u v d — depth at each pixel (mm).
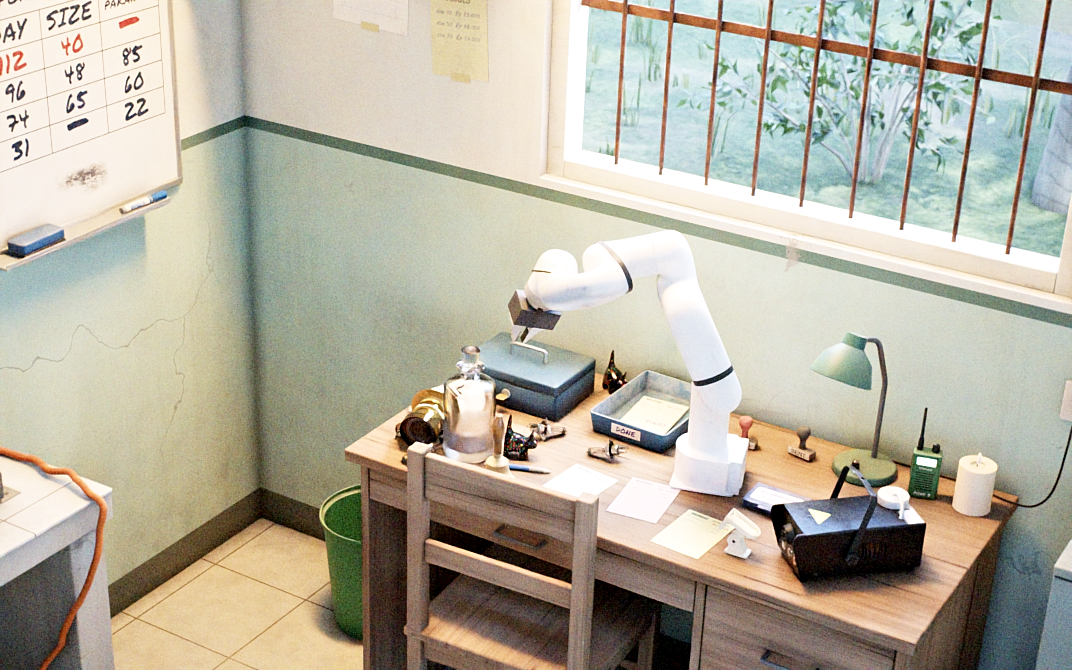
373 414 4410
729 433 3726
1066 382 3381
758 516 3417
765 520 3404
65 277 3870
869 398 3637
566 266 3282
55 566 3352
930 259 3482
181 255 4197
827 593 3177
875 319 3562
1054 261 3407
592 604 3338
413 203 4091
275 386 4560
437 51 3894
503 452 3588
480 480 3329
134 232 4030
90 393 4040
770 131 7511
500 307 4067
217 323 4387
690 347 3264
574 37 3756
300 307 4408
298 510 4687
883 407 3552
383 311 4264
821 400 3700
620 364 3944
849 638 3146
